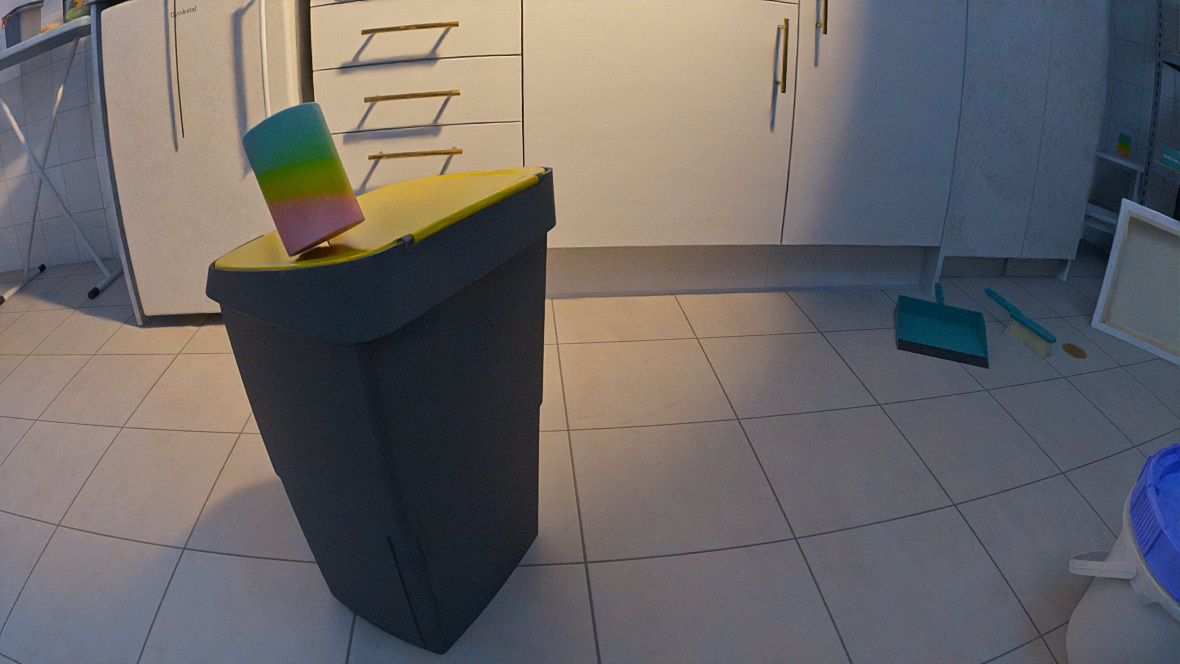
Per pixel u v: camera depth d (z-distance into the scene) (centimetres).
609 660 65.0
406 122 124.9
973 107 139.9
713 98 128.3
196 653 58.6
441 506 57.2
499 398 63.3
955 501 85.0
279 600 69.4
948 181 140.8
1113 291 133.0
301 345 45.9
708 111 129.5
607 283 152.7
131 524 76.6
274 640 63.3
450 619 63.7
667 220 140.0
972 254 160.2
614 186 135.5
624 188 135.9
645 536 83.8
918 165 138.3
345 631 66.5
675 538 83.3
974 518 80.8
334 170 42.8
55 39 121.3
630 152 132.4
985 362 123.0
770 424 106.9
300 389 48.8
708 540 82.6
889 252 155.7
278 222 42.1
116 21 100.5
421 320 48.5
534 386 71.1
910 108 131.6
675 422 108.1
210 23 105.8
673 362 126.3
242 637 62.7
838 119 132.0
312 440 51.7
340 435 49.2
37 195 152.4
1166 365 116.8
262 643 62.5
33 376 111.6
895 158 137.1
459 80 122.2
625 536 83.8
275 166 40.4
